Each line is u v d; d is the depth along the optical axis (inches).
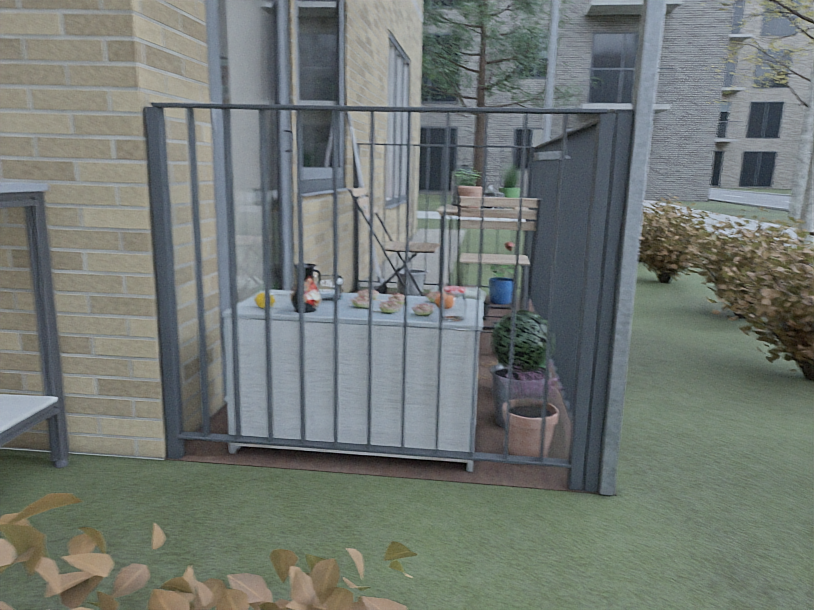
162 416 79.77
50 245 76.37
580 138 95.37
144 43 71.87
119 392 79.46
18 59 72.06
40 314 74.16
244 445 82.06
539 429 79.80
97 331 78.04
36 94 72.66
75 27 70.53
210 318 92.34
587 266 69.51
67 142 73.42
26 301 78.31
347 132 175.50
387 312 79.46
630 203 67.01
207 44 88.82
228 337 79.13
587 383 72.26
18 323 79.08
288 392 79.75
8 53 72.05
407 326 76.23
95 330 78.04
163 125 72.82
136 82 71.00
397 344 76.70
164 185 73.60
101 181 73.92
